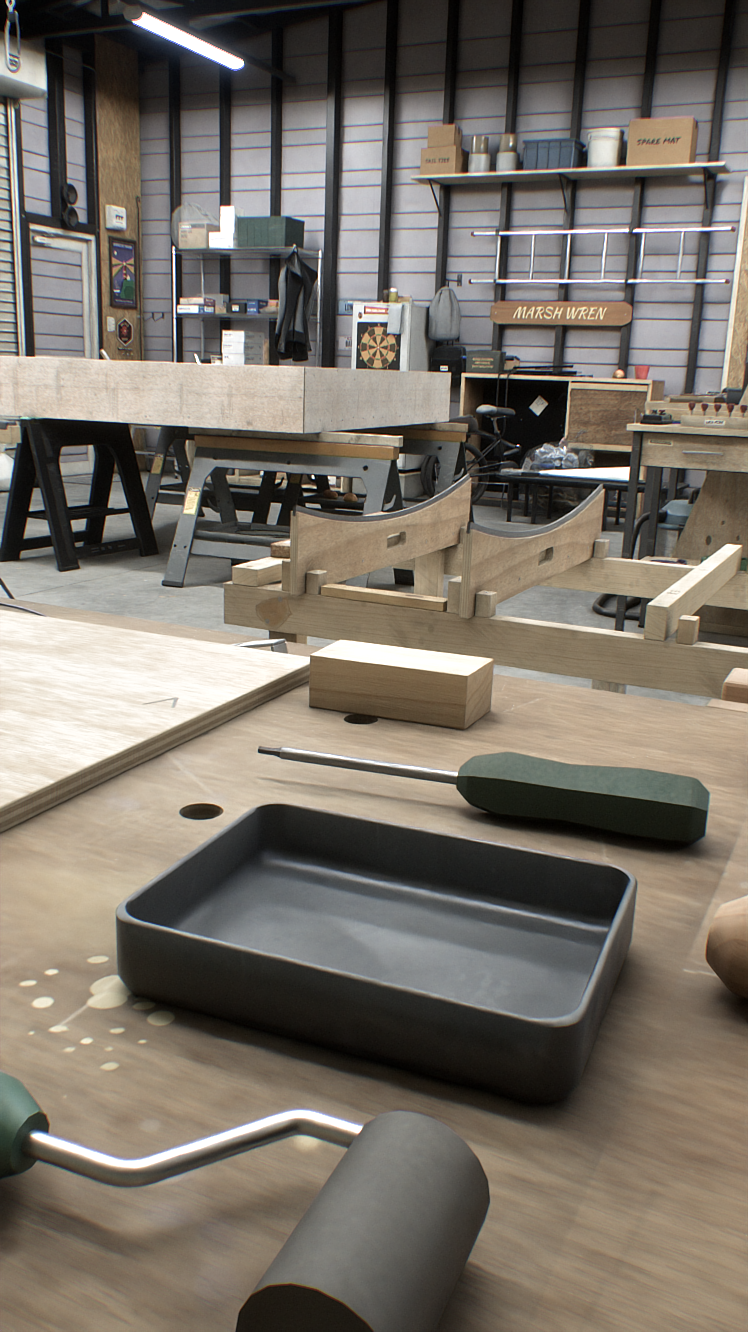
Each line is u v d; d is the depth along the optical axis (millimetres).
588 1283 246
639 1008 354
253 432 5085
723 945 351
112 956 373
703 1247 257
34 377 5268
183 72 9548
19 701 607
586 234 8383
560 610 4884
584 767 487
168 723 579
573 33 8112
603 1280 247
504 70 8381
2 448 8418
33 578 5163
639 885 440
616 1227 262
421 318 8662
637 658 1986
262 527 5423
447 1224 226
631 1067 323
